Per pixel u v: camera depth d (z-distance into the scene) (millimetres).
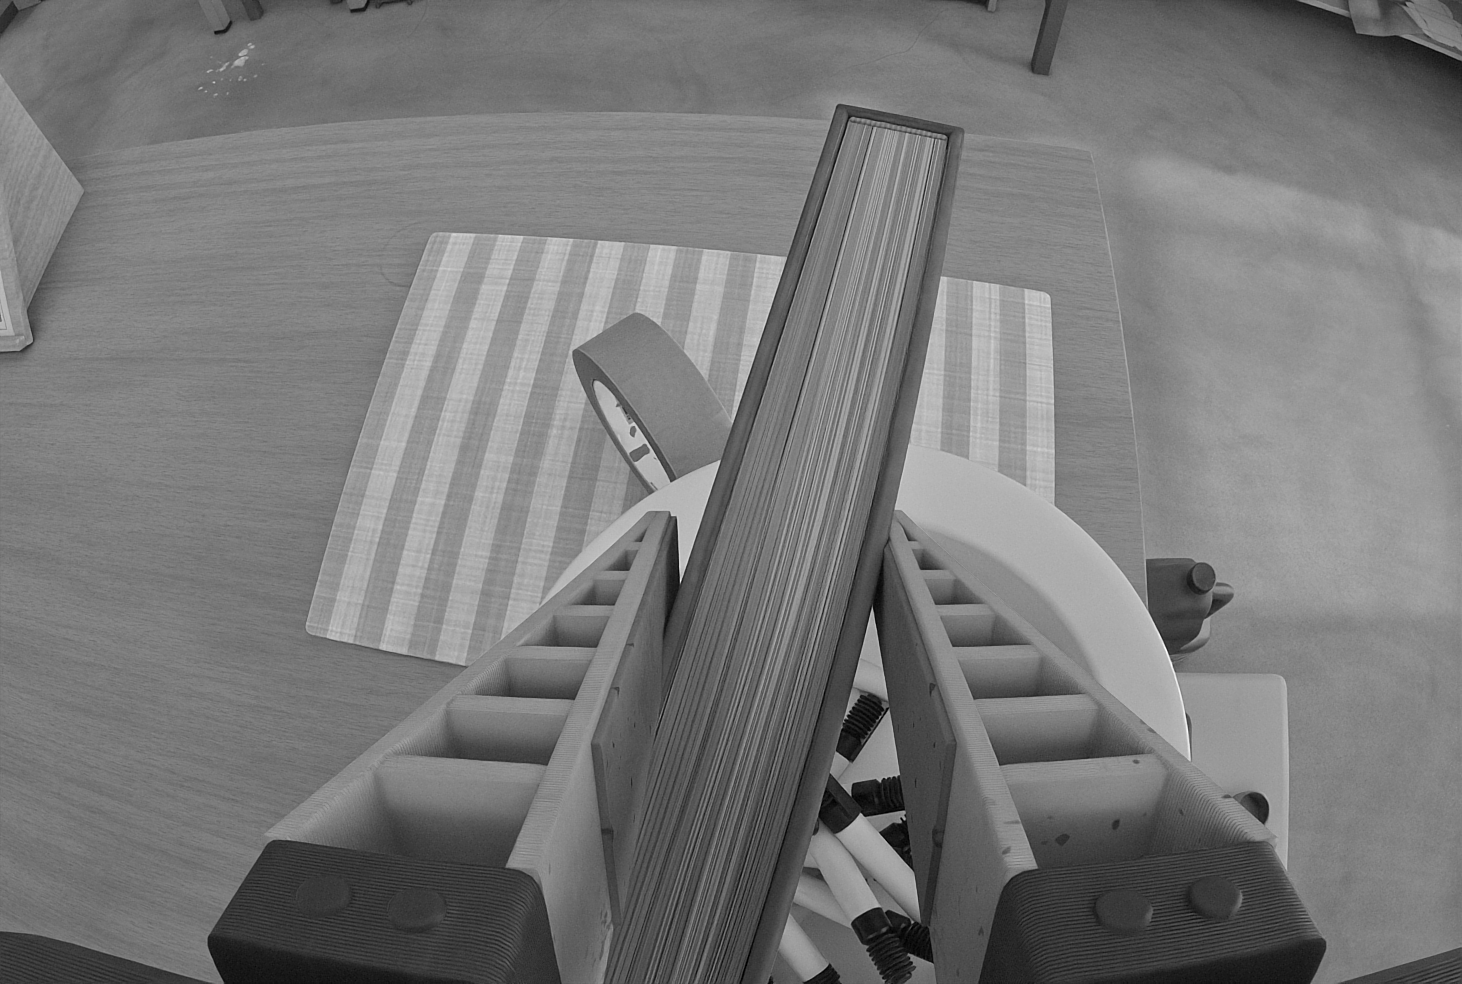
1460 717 1240
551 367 583
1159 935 55
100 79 2061
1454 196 1708
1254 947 52
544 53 1905
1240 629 1342
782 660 138
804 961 390
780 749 135
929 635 107
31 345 629
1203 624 1227
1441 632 1305
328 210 655
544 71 1879
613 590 129
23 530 562
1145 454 1469
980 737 83
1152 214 1670
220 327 618
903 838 421
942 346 578
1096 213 623
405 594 529
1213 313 1575
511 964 58
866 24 1903
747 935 123
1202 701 1014
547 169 655
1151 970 52
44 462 583
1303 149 1751
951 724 89
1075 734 89
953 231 618
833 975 389
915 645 107
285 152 686
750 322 589
